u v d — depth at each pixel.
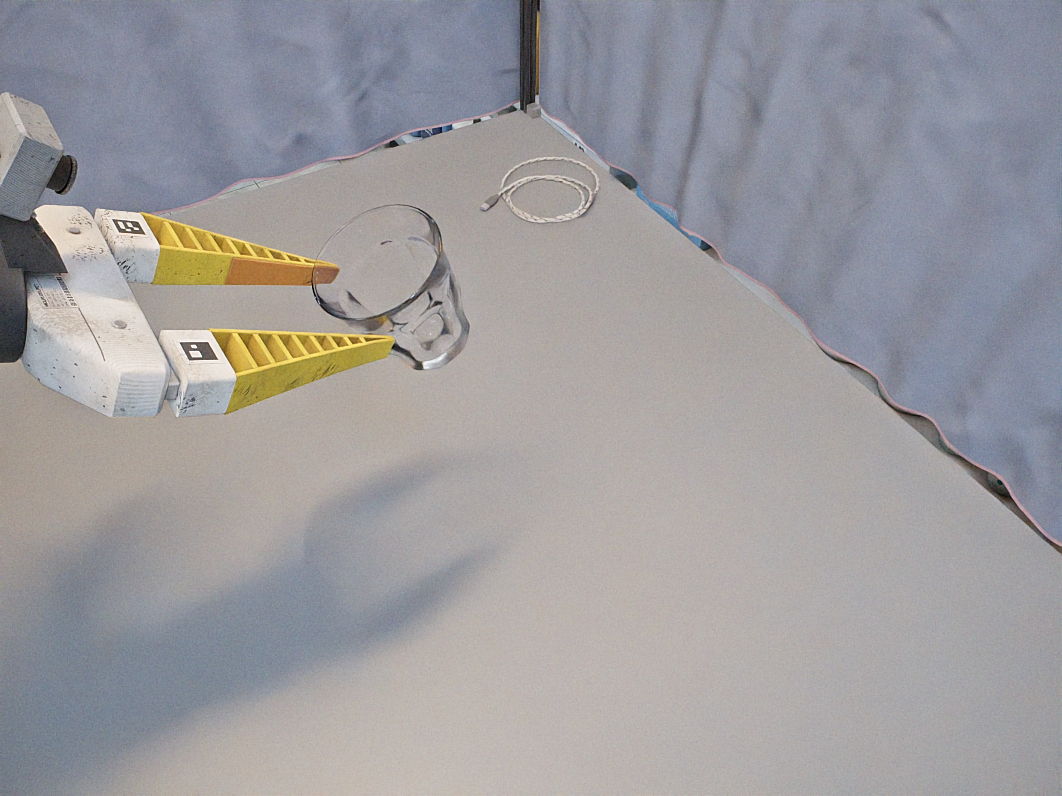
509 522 0.716
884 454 0.777
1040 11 0.548
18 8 0.793
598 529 0.713
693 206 0.990
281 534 0.703
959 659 0.632
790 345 0.882
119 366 0.297
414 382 0.833
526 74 1.176
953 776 0.570
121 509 0.718
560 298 0.929
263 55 0.966
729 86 0.853
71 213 0.361
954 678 0.622
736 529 0.715
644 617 0.655
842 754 0.581
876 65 0.682
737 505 0.733
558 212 1.049
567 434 0.788
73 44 0.841
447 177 1.102
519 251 0.990
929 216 0.701
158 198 1.016
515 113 1.230
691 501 0.735
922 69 0.637
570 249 0.994
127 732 0.582
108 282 0.332
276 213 1.038
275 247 0.988
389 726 0.590
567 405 0.815
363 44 1.035
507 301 0.924
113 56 0.866
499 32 1.137
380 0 1.012
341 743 0.581
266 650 0.629
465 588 0.670
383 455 0.766
